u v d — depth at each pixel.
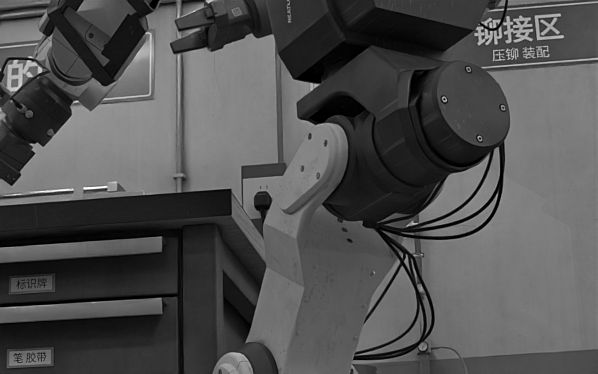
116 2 1.693
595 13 5.704
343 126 1.622
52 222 1.932
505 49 5.713
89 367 1.898
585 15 5.707
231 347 2.266
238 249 2.085
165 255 1.932
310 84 5.791
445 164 1.516
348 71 1.633
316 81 1.735
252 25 2.212
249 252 2.105
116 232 1.968
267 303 1.761
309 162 1.636
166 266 1.927
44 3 6.069
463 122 1.492
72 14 1.733
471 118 1.501
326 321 1.713
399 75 1.536
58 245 1.923
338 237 1.717
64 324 1.923
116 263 1.939
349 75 1.629
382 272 1.732
